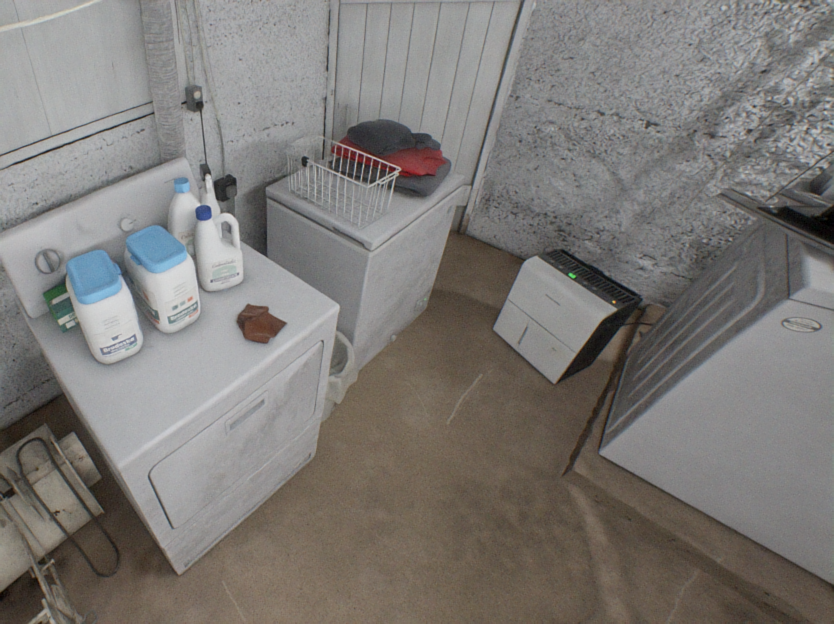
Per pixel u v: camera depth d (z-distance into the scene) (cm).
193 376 100.1
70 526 136.7
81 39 139.0
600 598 125.5
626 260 210.1
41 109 141.0
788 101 154.1
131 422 91.3
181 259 101.7
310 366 121.4
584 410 173.7
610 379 183.2
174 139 160.9
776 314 100.5
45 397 199.9
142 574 141.0
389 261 165.0
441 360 203.7
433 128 242.1
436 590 129.8
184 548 127.3
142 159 179.6
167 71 145.2
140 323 115.1
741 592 126.0
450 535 142.1
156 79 146.8
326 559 140.5
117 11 142.4
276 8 188.5
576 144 206.1
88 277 97.0
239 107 201.7
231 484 125.7
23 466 136.4
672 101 173.8
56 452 140.4
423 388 192.4
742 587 125.4
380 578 134.1
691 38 163.0
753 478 120.2
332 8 208.5
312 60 219.2
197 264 121.4
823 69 147.9
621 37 177.0
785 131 157.8
